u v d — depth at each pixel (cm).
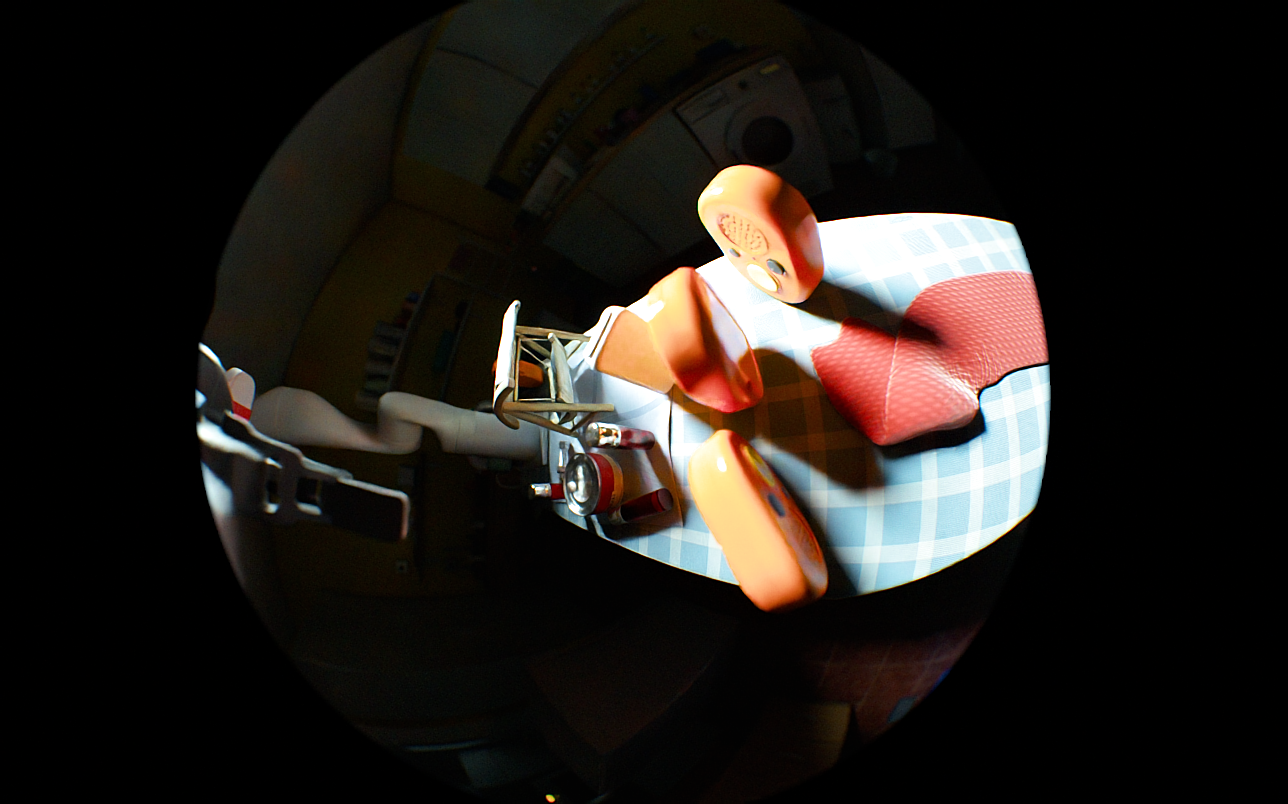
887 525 8.3
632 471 27.3
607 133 82.7
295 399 13.2
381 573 78.8
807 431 14.7
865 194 54.7
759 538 8.6
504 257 185.5
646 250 143.3
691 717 35.1
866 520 9.6
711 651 51.7
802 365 15.9
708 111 51.5
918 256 7.7
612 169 86.9
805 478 14.0
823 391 14.3
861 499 10.4
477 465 57.0
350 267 87.7
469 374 159.4
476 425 37.8
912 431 7.6
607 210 112.9
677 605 85.7
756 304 20.0
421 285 134.1
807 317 16.0
